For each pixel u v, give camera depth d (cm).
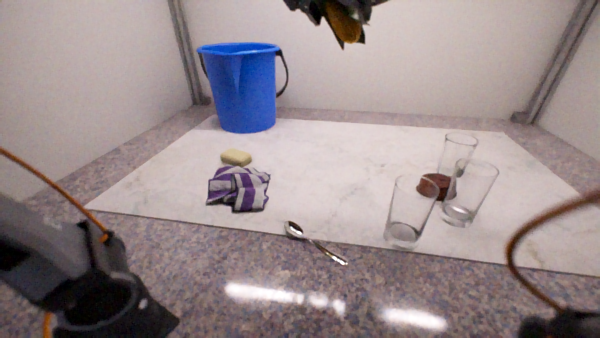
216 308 36.4
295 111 109.6
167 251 45.2
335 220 51.4
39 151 59.8
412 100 103.2
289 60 103.2
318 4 39.7
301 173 66.6
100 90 73.1
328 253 44.3
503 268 42.1
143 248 45.8
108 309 25.1
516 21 83.9
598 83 74.2
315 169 68.3
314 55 100.5
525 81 92.7
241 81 78.0
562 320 19.0
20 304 37.0
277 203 56.1
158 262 43.2
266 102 86.0
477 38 88.2
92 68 70.2
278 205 55.5
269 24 97.3
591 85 76.2
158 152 77.4
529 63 89.5
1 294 38.3
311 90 108.2
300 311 36.0
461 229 49.2
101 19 71.4
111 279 24.1
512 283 39.7
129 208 54.7
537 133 89.2
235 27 100.0
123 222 51.5
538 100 91.8
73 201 26.8
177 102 106.9
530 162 71.3
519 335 23.3
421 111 104.9
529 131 90.8
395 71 98.5
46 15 58.6
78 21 65.5
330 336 33.2
